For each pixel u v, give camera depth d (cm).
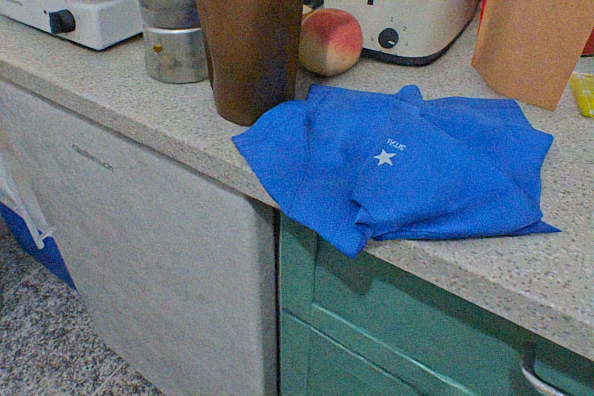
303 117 41.3
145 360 99.0
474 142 38.1
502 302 30.1
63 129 61.9
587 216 34.1
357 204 33.7
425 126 35.7
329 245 45.4
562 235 32.6
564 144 41.6
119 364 114.9
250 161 39.7
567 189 36.6
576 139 42.2
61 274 132.4
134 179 56.8
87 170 64.2
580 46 41.7
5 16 68.1
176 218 55.4
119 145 54.5
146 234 63.4
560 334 28.7
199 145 42.2
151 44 50.4
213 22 41.7
